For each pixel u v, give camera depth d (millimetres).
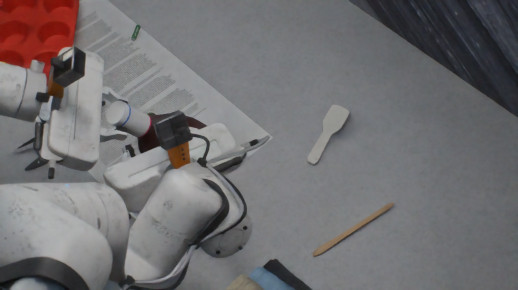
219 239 837
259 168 1305
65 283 514
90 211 633
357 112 1395
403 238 1238
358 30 1526
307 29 1519
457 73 1464
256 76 1433
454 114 1407
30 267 512
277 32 1508
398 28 1514
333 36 1511
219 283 1168
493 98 1431
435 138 1370
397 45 1507
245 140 1339
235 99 1395
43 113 1218
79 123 965
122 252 691
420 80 1454
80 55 908
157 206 790
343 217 1255
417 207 1277
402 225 1253
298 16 1540
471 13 1336
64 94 958
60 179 1265
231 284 1150
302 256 1206
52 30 1449
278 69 1448
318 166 1315
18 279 511
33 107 934
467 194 1299
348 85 1434
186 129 875
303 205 1265
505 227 1264
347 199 1277
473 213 1276
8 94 914
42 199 579
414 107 1411
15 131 1319
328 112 1360
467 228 1258
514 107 1403
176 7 1533
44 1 1466
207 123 1357
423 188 1301
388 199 1283
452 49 1432
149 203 803
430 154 1347
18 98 921
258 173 1298
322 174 1305
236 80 1424
